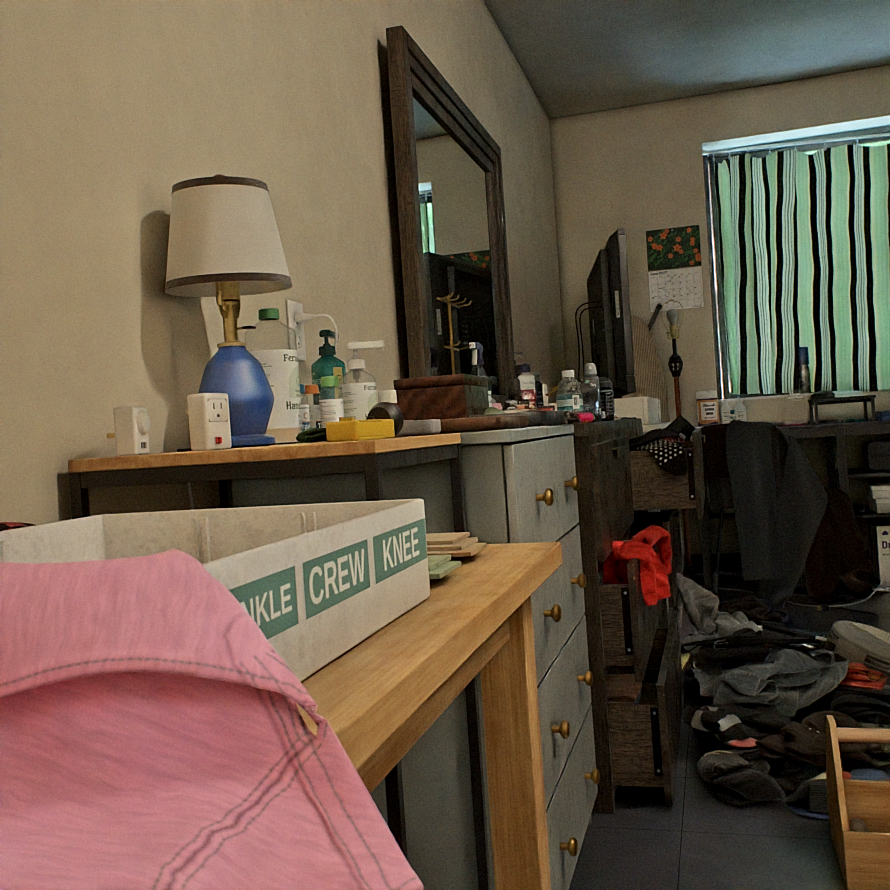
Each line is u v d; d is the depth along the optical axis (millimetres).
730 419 5002
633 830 2047
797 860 1872
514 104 4384
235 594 437
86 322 1271
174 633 340
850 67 4938
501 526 1465
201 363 1547
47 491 1177
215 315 1601
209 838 305
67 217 1248
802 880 1793
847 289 5023
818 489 4151
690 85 5018
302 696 345
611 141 5319
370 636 605
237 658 342
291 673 349
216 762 339
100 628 336
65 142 1255
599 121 5333
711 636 3019
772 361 5160
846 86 5006
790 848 1923
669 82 4950
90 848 294
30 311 1169
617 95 5088
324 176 2107
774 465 4250
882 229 5039
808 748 2180
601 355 4310
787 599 4199
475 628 650
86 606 341
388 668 519
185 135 1548
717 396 5380
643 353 5226
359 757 436
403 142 2482
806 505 4148
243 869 300
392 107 2487
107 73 1355
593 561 2132
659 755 2134
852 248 5024
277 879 302
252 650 347
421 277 2497
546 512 1702
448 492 1485
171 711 341
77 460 1188
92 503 1259
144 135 1434
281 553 486
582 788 1891
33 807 319
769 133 5107
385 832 322
